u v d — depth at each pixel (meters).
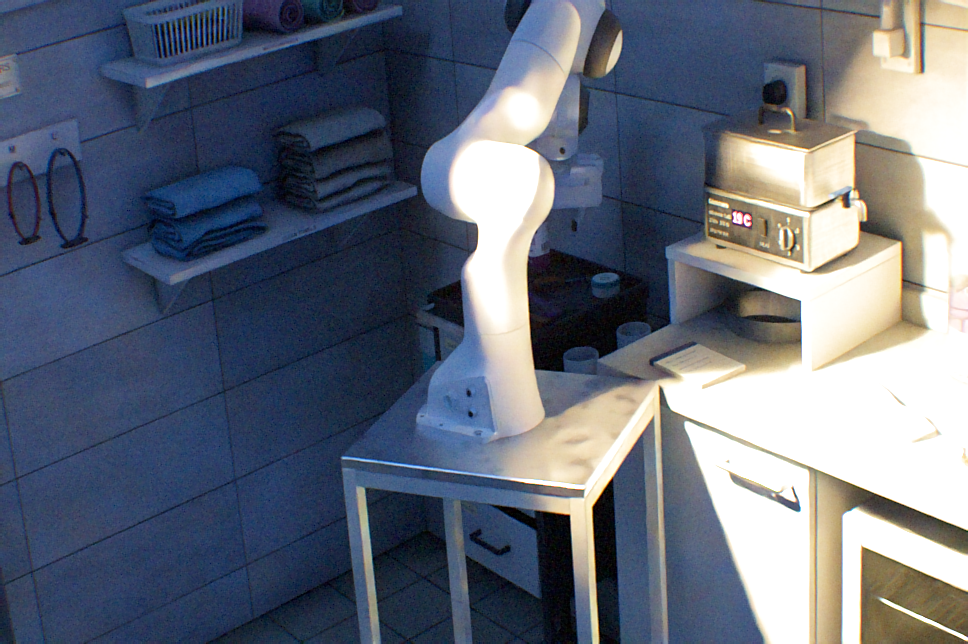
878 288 2.739
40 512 3.586
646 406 2.606
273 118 3.841
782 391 2.590
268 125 3.835
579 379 2.701
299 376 4.018
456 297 3.286
